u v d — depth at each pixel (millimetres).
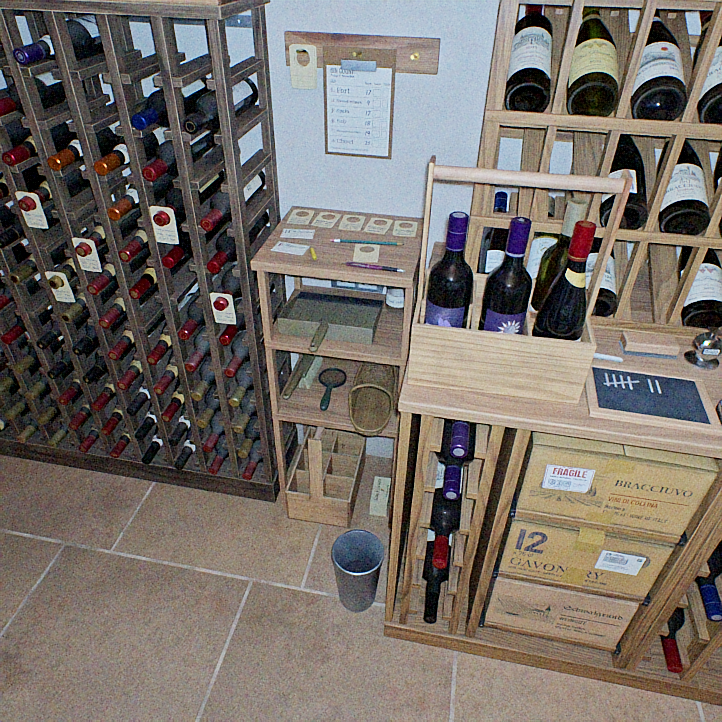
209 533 1794
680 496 1051
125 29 1331
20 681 1441
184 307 1635
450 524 1311
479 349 968
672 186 1050
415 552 1300
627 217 1075
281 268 1278
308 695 1424
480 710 1404
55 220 1550
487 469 1097
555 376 974
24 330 1674
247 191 1392
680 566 1153
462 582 1334
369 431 1499
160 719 1377
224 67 1109
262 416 1663
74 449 1944
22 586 1644
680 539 1112
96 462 1951
